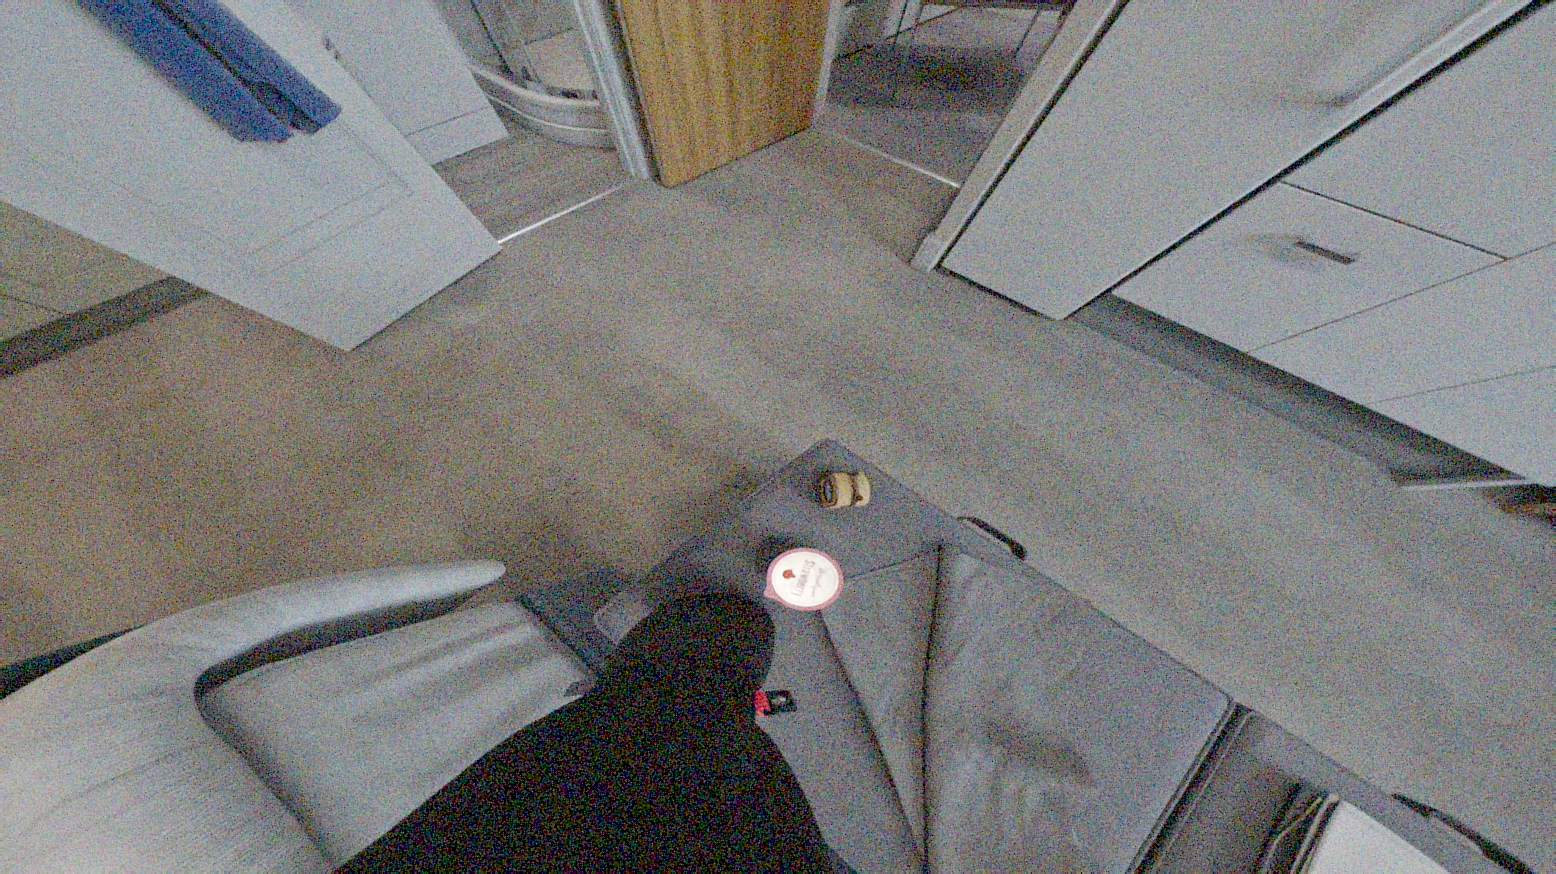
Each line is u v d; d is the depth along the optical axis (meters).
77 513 0.790
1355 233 0.578
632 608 0.316
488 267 1.081
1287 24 0.470
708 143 1.172
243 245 0.707
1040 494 0.820
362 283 0.887
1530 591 0.746
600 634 0.466
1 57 0.461
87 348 0.959
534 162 1.279
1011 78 1.519
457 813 0.071
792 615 0.315
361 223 0.820
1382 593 0.743
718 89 1.054
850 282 1.067
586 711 0.109
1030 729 0.275
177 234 0.643
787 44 1.069
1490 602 0.738
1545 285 0.516
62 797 0.124
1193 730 0.284
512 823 0.067
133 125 0.553
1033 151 0.724
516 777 0.080
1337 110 0.497
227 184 0.651
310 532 0.777
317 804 0.172
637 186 1.231
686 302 1.033
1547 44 0.400
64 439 0.858
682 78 0.975
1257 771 0.274
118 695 0.150
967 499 0.815
